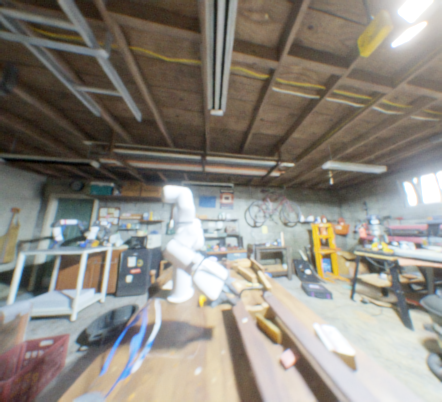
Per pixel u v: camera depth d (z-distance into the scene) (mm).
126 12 652
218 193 3094
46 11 633
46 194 2494
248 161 1662
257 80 1037
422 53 869
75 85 846
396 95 1167
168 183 2936
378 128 1478
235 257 2279
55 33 777
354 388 196
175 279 530
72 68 939
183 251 365
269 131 1583
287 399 184
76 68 947
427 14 567
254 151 1989
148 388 233
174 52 867
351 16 727
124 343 327
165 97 1161
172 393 226
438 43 808
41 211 2433
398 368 927
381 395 220
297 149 1951
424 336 1195
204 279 348
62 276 1873
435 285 1340
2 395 662
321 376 249
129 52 816
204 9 630
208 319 410
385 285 1511
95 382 244
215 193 3081
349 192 3405
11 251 2019
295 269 2813
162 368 267
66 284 1863
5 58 888
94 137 1650
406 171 2415
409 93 1150
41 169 2268
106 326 1348
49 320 1466
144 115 1342
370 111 1326
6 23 575
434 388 810
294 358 275
